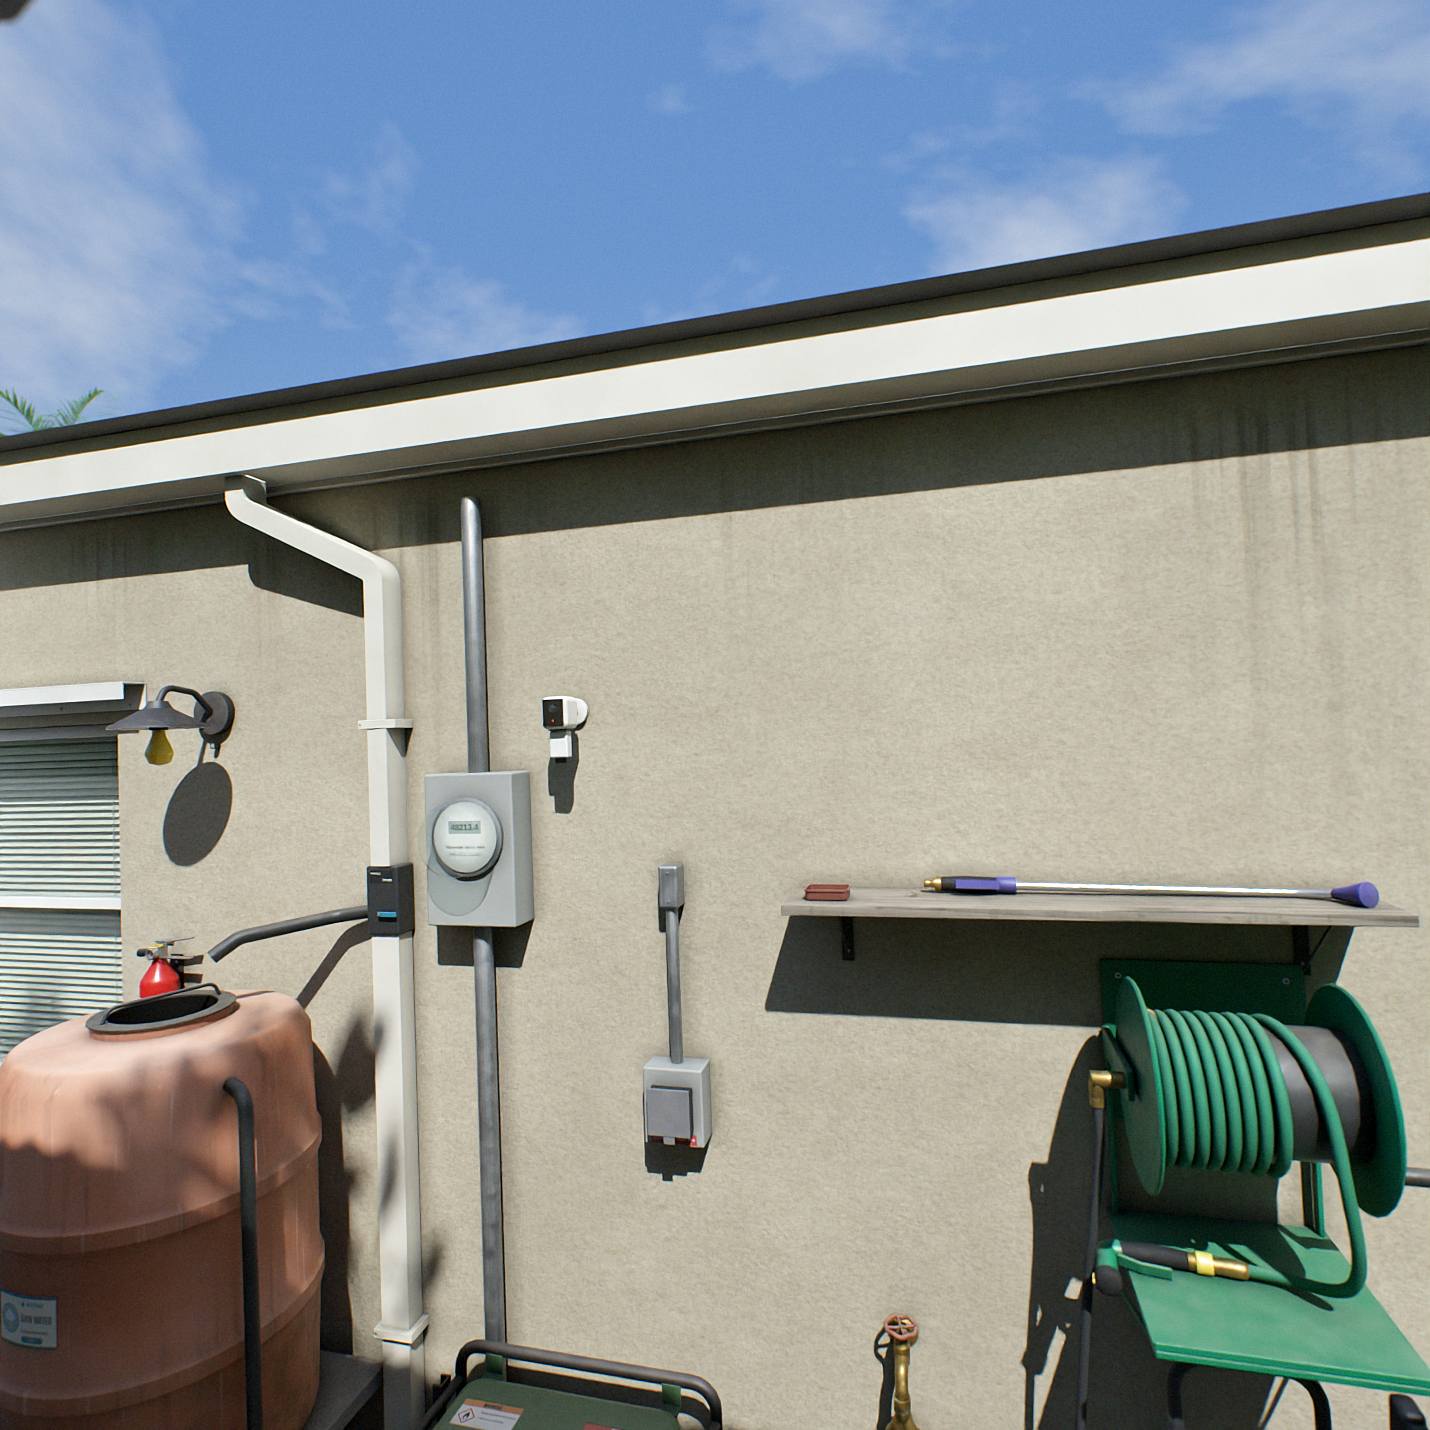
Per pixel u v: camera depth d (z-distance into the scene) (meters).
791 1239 1.767
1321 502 1.538
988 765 1.681
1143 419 1.618
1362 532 1.521
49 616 2.328
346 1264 2.047
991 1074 1.670
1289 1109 1.254
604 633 1.899
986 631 1.686
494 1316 1.877
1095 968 1.624
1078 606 1.642
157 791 2.220
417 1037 2.006
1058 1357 1.629
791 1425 1.761
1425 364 1.500
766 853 1.795
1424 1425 1.128
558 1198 1.906
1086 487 1.642
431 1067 1.995
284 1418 1.699
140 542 2.249
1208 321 1.462
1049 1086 1.642
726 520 1.830
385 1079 1.961
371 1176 2.033
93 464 2.110
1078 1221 1.624
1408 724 1.498
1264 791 1.554
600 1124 1.882
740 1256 1.795
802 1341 1.758
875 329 1.611
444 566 2.008
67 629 2.310
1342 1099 1.253
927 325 1.586
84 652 2.293
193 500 2.180
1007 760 1.672
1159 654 1.604
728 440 1.831
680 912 1.842
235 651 2.163
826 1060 1.754
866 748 1.744
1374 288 1.399
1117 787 1.619
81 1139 1.508
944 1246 1.688
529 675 1.946
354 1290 2.040
